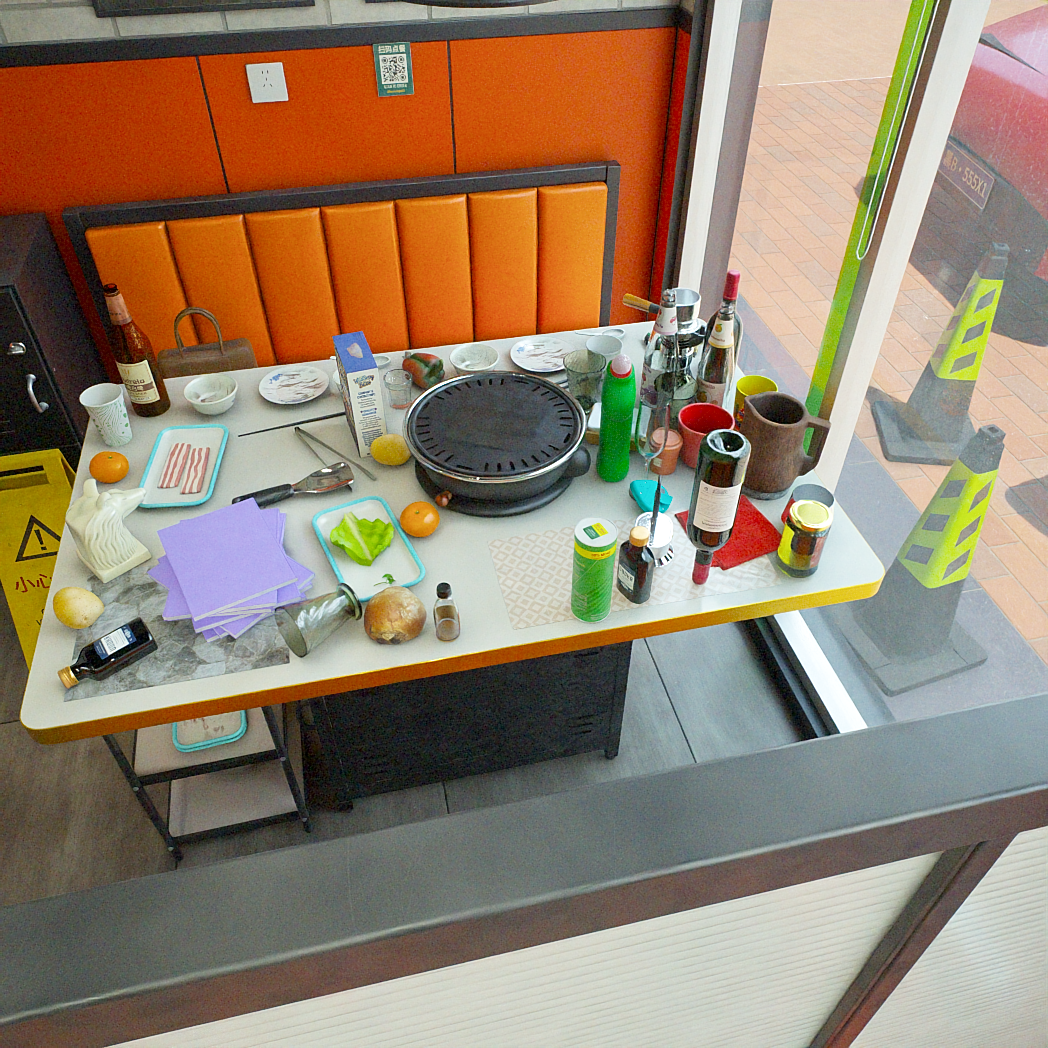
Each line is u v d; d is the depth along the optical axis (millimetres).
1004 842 375
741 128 2363
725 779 330
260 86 2120
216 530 1497
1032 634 2383
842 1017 525
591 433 1745
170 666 1365
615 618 1438
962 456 1957
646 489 1616
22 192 2169
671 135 2401
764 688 2250
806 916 417
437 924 292
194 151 2194
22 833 1959
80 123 2096
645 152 2455
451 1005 390
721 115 2283
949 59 1390
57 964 281
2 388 2059
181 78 2080
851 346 1744
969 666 2277
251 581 1410
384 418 1703
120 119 2109
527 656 1422
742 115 2340
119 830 1965
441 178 2326
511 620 1434
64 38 1975
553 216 2413
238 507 1540
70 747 2121
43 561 2101
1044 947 554
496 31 2159
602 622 1432
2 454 2175
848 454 2956
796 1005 519
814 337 3506
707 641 2363
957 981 561
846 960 477
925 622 2207
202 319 2385
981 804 326
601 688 1889
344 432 1807
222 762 1730
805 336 3515
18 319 1958
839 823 317
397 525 1574
